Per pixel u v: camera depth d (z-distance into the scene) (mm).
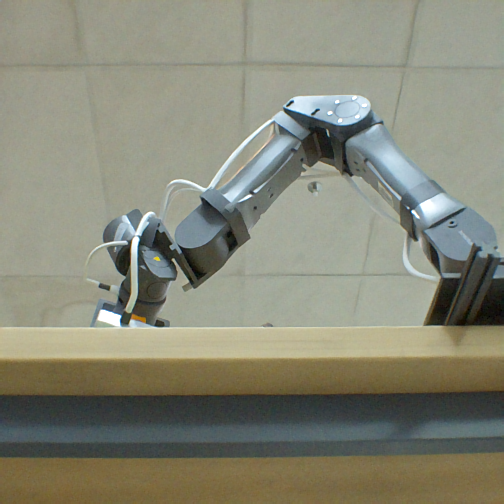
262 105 2934
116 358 647
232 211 934
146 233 944
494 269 626
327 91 2891
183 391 684
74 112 2930
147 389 680
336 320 4000
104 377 664
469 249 790
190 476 817
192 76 2823
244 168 978
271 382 676
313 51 2756
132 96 2884
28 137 3016
